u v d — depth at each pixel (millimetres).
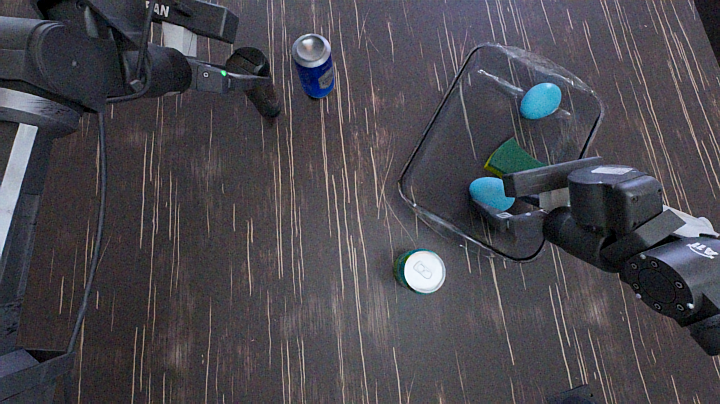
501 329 544
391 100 639
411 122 629
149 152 616
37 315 551
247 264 569
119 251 575
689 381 526
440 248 575
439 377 528
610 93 641
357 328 545
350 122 629
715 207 590
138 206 593
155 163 611
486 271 566
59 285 562
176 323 548
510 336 542
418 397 522
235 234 581
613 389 524
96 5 244
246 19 682
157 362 534
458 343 540
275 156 614
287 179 604
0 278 200
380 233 581
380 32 674
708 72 651
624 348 537
